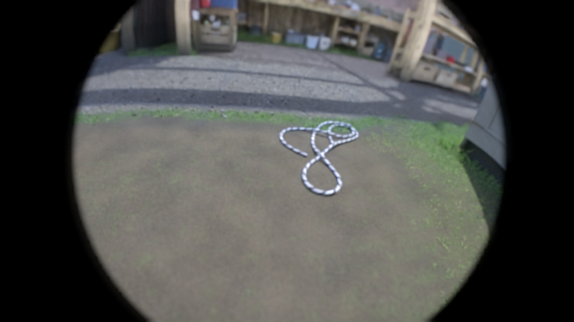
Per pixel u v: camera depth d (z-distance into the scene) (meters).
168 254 0.264
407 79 2.084
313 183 0.444
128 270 0.230
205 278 0.248
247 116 0.696
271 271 0.271
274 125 0.666
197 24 1.771
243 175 0.434
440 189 0.492
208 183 0.398
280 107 0.817
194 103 0.732
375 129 0.767
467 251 0.328
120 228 0.279
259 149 0.530
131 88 0.799
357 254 0.311
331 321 0.224
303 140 0.607
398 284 0.272
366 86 1.462
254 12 3.786
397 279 0.279
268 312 0.225
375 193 0.445
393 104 1.146
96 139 0.458
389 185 0.477
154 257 0.256
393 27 3.789
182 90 0.839
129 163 0.407
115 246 0.252
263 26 3.478
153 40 1.841
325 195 0.418
